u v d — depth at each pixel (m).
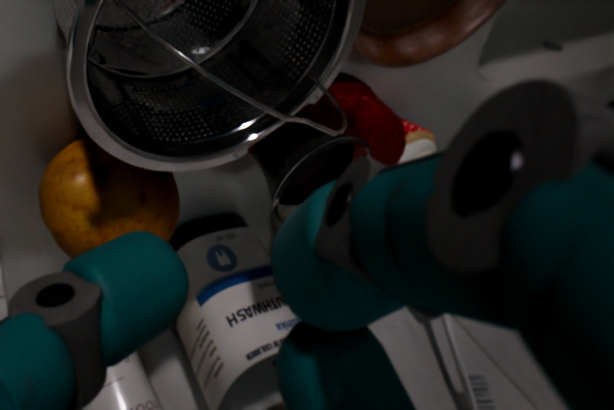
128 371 0.283
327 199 0.093
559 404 0.362
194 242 0.341
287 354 0.102
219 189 0.361
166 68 0.280
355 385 0.093
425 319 0.412
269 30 0.268
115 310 0.103
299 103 0.234
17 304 0.099
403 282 0.063
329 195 0.093
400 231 0.060
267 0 0.274
